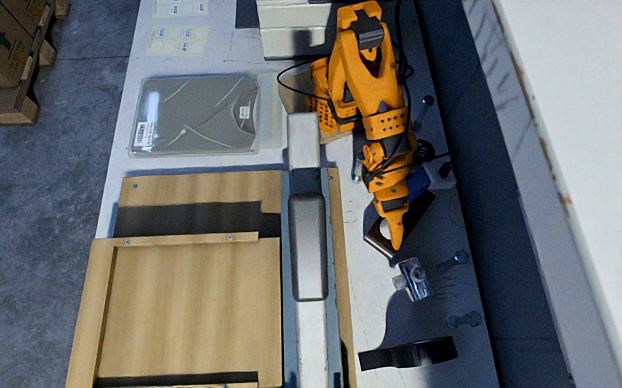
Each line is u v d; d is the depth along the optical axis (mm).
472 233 602
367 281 559
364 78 418
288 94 677
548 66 115
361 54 466
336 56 469
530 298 449
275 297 493
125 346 471
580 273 93
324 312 367
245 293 496
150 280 504
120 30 1919
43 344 1317
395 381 505
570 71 114
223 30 767
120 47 1872
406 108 422
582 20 123
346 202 611
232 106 666
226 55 739
